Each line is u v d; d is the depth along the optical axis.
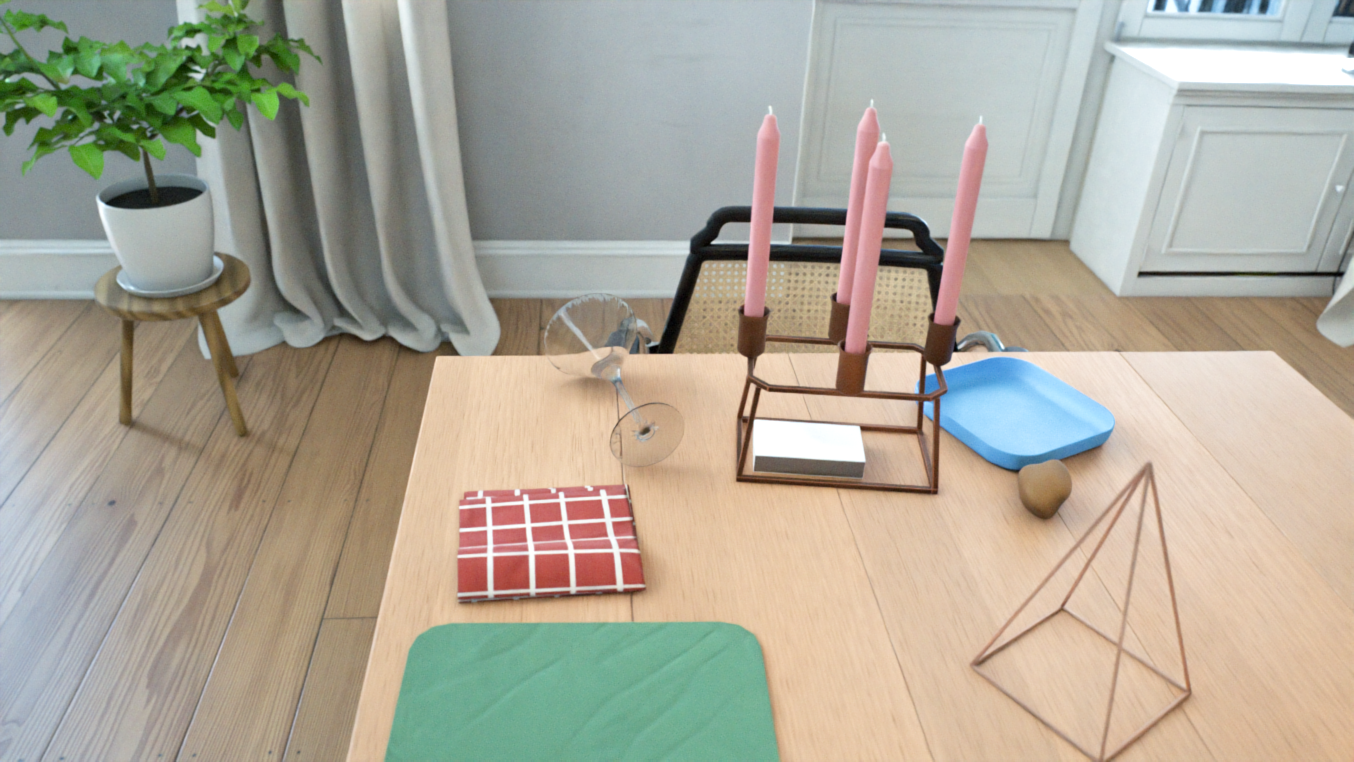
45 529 2.108
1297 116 3.013
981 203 3.531
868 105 3.350
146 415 2.477
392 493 2.258
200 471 2.297
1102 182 3.352
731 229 3.059
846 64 3.278
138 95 2.203
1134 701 0.826
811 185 3.470
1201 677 0.851
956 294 1.017
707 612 0.894
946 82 3.333
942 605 0.913
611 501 1.016
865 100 3.341
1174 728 0.804
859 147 0.984
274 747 1.675
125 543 2.082
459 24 2.707
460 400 1.169
